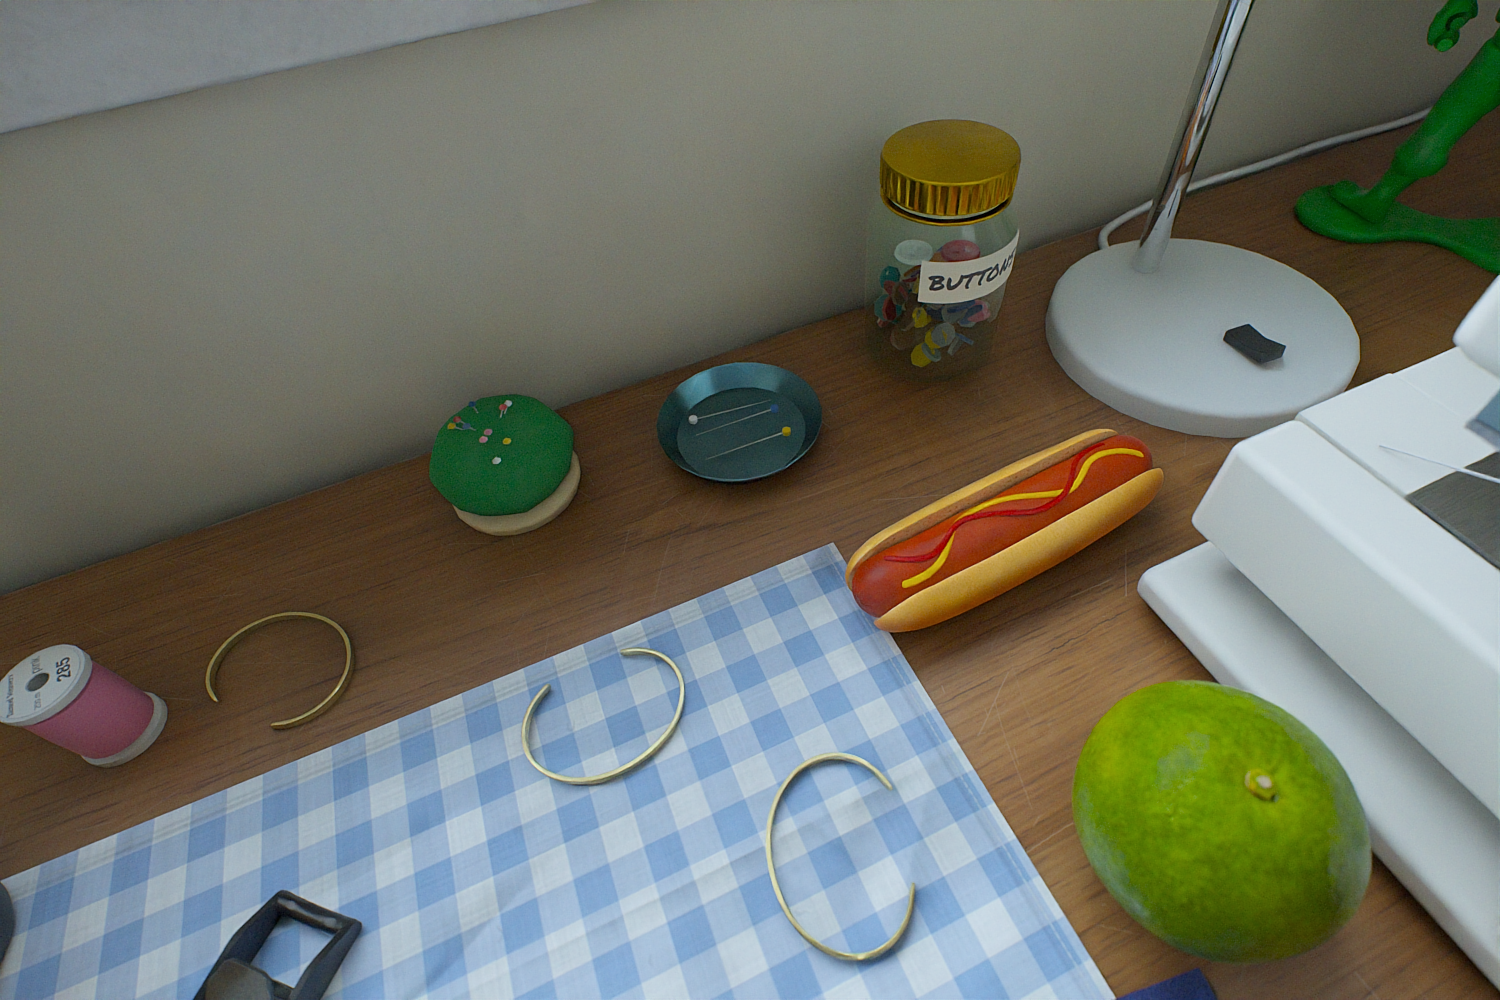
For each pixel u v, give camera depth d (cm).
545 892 25.0
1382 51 50.0
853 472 36.2
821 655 29.9
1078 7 38.5
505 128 31.5
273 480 38.5
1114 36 40.6
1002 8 36.8
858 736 27.7
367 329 35.0
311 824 27.0
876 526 34.0
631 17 30.5
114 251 28.9
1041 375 39.6
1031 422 37.5
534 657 30.9
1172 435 36.3
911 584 28.5
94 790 28.6
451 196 32.5
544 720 29.0
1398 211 45.8
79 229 27.9
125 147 26.8
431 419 39.8
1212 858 18.7
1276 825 18.5
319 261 32.1
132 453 34.6
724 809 26.4
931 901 24.1
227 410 35.0
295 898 24.9
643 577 33.1
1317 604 23.8
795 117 36.4
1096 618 30.3
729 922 24.1
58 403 31.8
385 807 27.2
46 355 30.4
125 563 35.7
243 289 31.7
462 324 36.8
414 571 34.2
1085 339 38.7
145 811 27.9
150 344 31.7
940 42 36.7
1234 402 35.1
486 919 24.6
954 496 31.1
